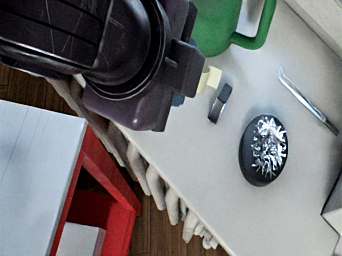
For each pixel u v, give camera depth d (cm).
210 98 57.0
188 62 24.5
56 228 44.2
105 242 104.4
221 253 125.6
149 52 22.4
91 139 52.7
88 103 23.8
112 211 107.8
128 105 23.4
